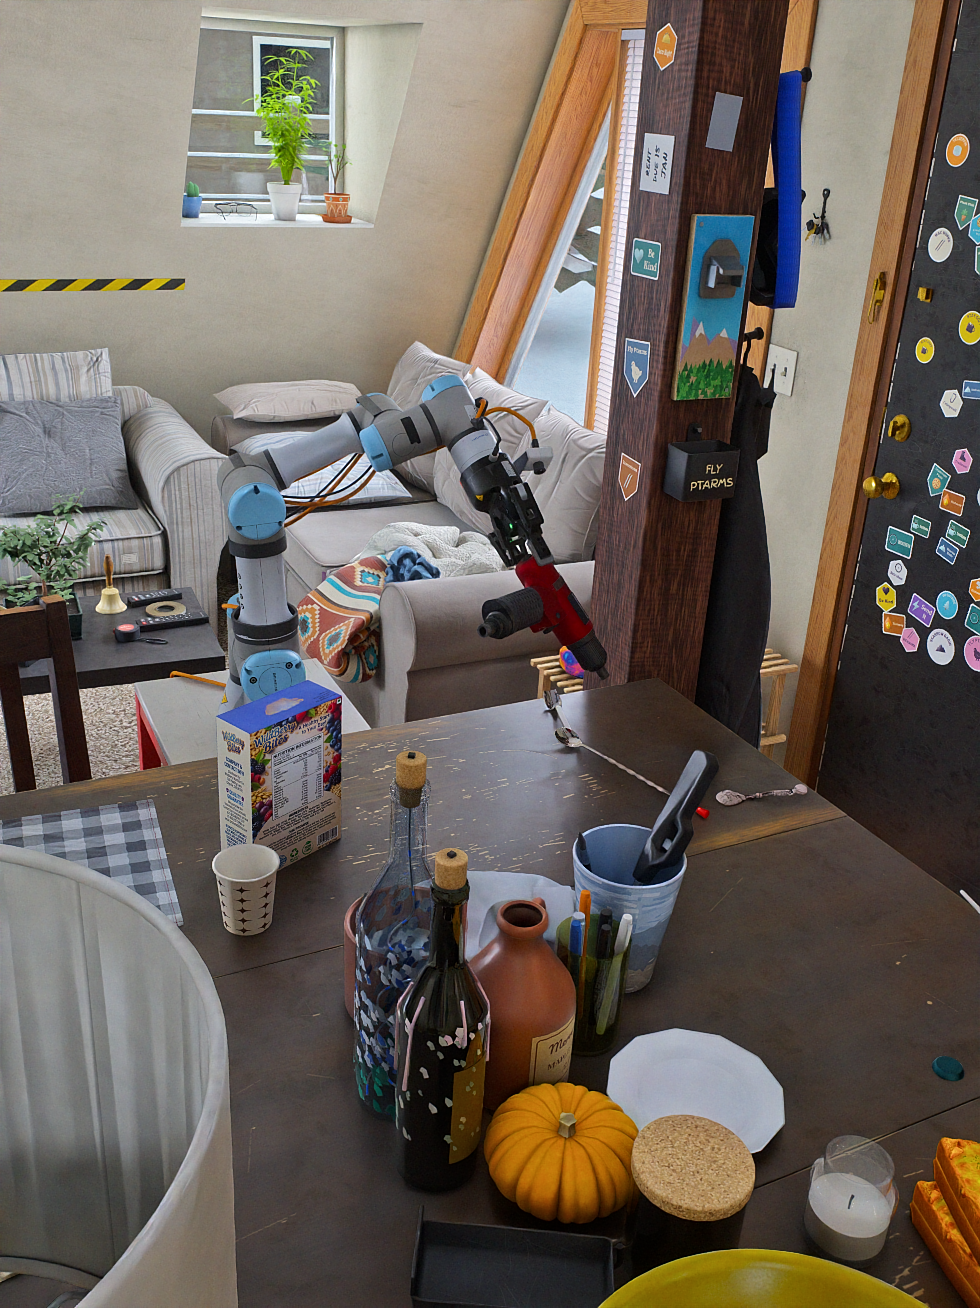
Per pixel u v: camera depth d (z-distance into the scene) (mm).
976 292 2675
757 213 1789
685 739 1854
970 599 2803
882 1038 1279
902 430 2911
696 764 1297
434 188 4422
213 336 4649
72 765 1918
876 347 2943
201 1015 487
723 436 1919
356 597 3343
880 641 3083
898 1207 1082
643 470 1907
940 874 3000
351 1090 1175
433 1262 995
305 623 3367
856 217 2966
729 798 1690
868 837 1632
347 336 4880
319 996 1293
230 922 1374
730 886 1513
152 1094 553
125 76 3695
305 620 3370
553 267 4648
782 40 1699
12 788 3346
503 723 1870
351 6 3750
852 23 2895
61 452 4095
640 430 1900
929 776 2991
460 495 4006
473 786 1697
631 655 2014
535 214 4468
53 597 1860
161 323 4515
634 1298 844
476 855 1545
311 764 1479
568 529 3467
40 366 4238
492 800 1667
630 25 3698
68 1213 623
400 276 4713
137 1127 572
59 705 1885
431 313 4929
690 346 1813
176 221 4175
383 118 4262
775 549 3406
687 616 2031
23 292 4205
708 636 2079
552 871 1522
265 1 3648
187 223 4196
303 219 4493
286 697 1469
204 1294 406
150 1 3535
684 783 1302
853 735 3219
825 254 3078
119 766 3481
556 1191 1018
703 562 2001
